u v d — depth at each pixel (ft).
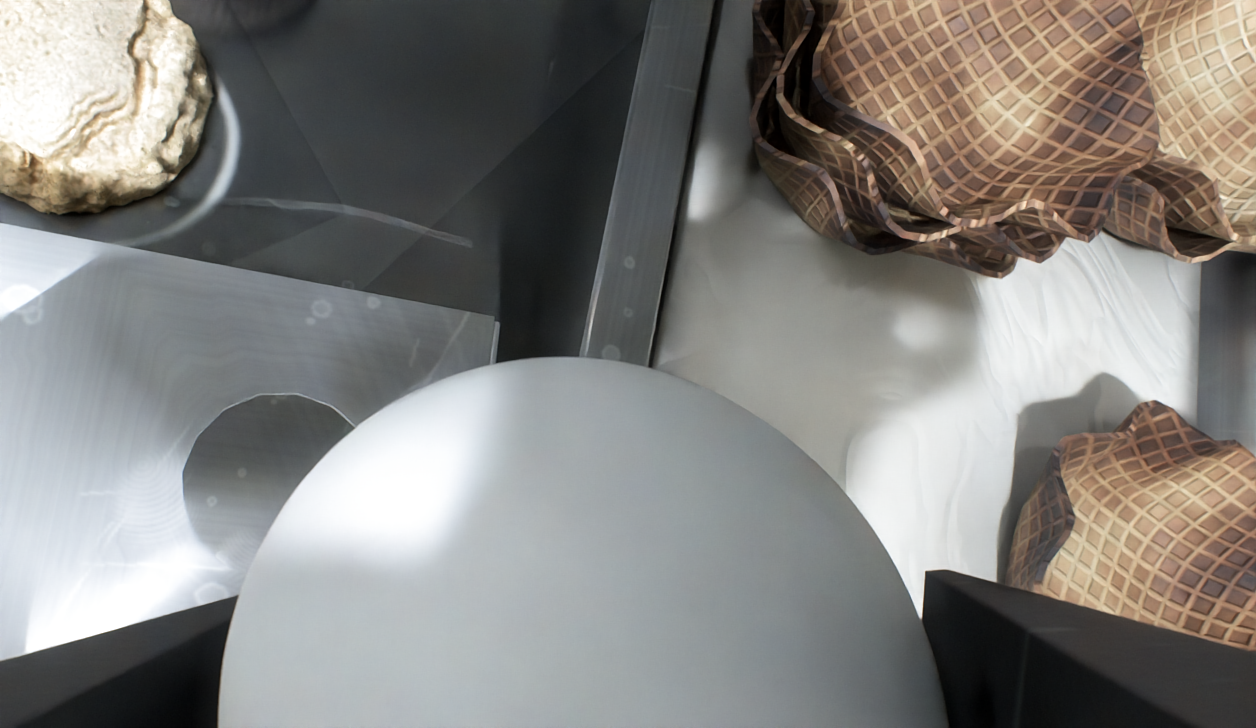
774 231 1.212
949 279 1.298
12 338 0.618
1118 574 1.288
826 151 1.034
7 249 0.627
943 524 1.220
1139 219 1.272
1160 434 1.198
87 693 0.169
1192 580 1.289
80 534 0.611
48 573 0.601
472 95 1.121
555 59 1.167
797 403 1.179
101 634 0.202
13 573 0.595
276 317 0.677
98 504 0.618
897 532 1.194
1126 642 0.176
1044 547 1.098
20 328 0.621
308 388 0.676
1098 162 1.098
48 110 0.885
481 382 0.184
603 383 0.182
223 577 0.635
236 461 0.956
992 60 1.194
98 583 0.610
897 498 1.203
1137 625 0.185
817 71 0.947
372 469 0.170
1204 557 1.276
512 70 1.145
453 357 0.715
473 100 1.120
